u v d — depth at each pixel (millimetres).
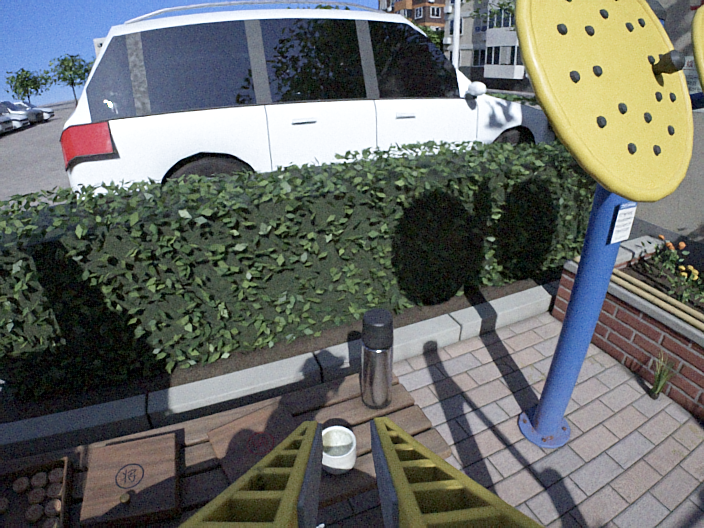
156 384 1506
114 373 1476
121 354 1444
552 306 2072
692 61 1682
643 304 1501
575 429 1355
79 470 776
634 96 591
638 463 1185
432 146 2170
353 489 765
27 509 648
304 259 1618
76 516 668
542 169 1914
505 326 1967
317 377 1596
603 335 1731
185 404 1401
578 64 552
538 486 1160
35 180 5549
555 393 1245
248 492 59
